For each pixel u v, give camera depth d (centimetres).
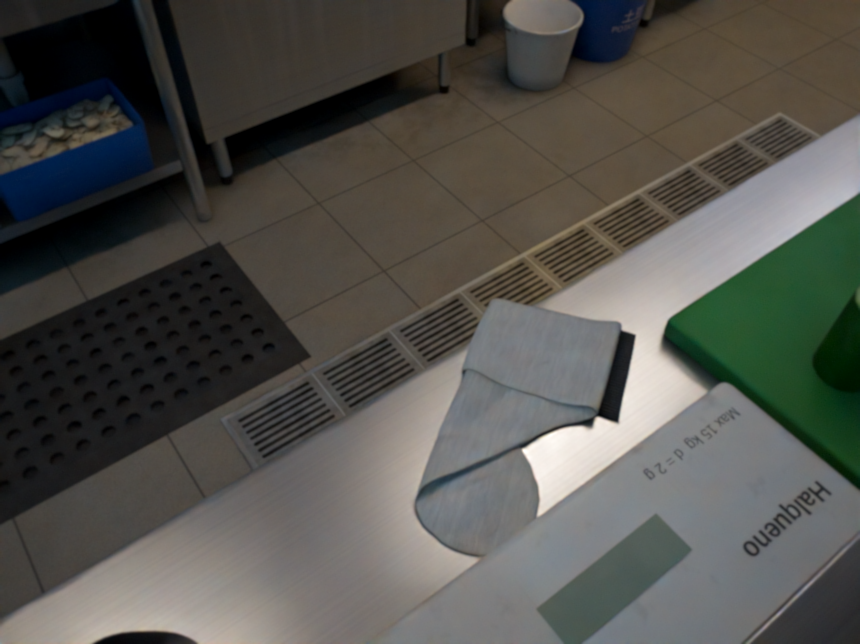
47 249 183.2
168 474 144.0
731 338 54.4
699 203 195.1
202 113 178.2
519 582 36.2
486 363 53.8
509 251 183.7
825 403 50.8
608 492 39.3
